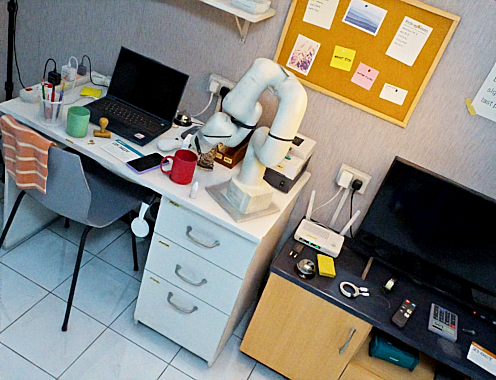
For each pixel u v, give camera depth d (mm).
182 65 2176
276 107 2076
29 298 2123
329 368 1957
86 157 2262
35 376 1851
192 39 2107
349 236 2182
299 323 1927
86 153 1804
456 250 1818
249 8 1765
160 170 1812
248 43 2014
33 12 2386
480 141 1808
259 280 2259
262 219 1735
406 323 1800
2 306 2056
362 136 1978
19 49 2514
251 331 2047
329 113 1994
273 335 2007
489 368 1724
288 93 1454
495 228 1729
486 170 1840
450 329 1808
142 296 2035
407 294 1936
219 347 2034
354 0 1776
